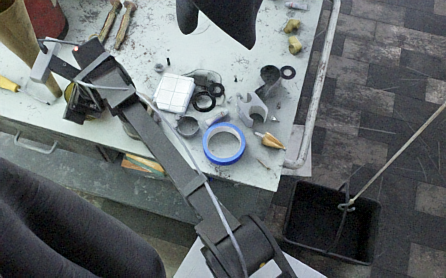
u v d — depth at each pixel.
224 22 0.696
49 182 0.305
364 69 2.154
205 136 0.963
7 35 0.773
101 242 0.374
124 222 1.836
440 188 1.883
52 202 0.291
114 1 1.132
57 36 1.086
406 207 1.849
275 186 0.936
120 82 0.723
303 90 2.105
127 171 1.560
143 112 0.689
